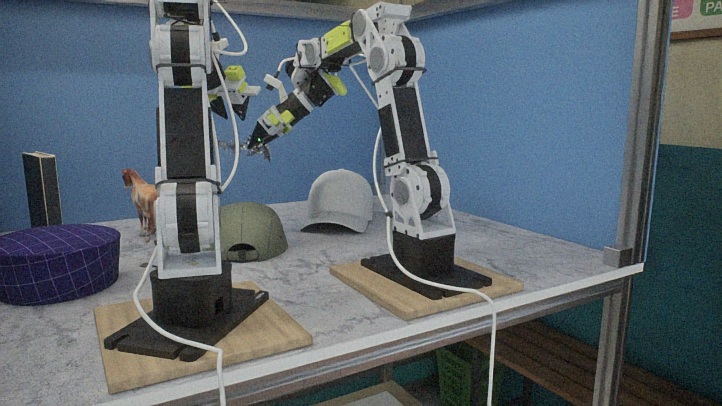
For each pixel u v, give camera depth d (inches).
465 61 54.91
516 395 80.61
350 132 65.52
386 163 35.00
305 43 42.80
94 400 21.38
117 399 21.48
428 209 33.49
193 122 28.04
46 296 31.18
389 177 67.79
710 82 52.25
